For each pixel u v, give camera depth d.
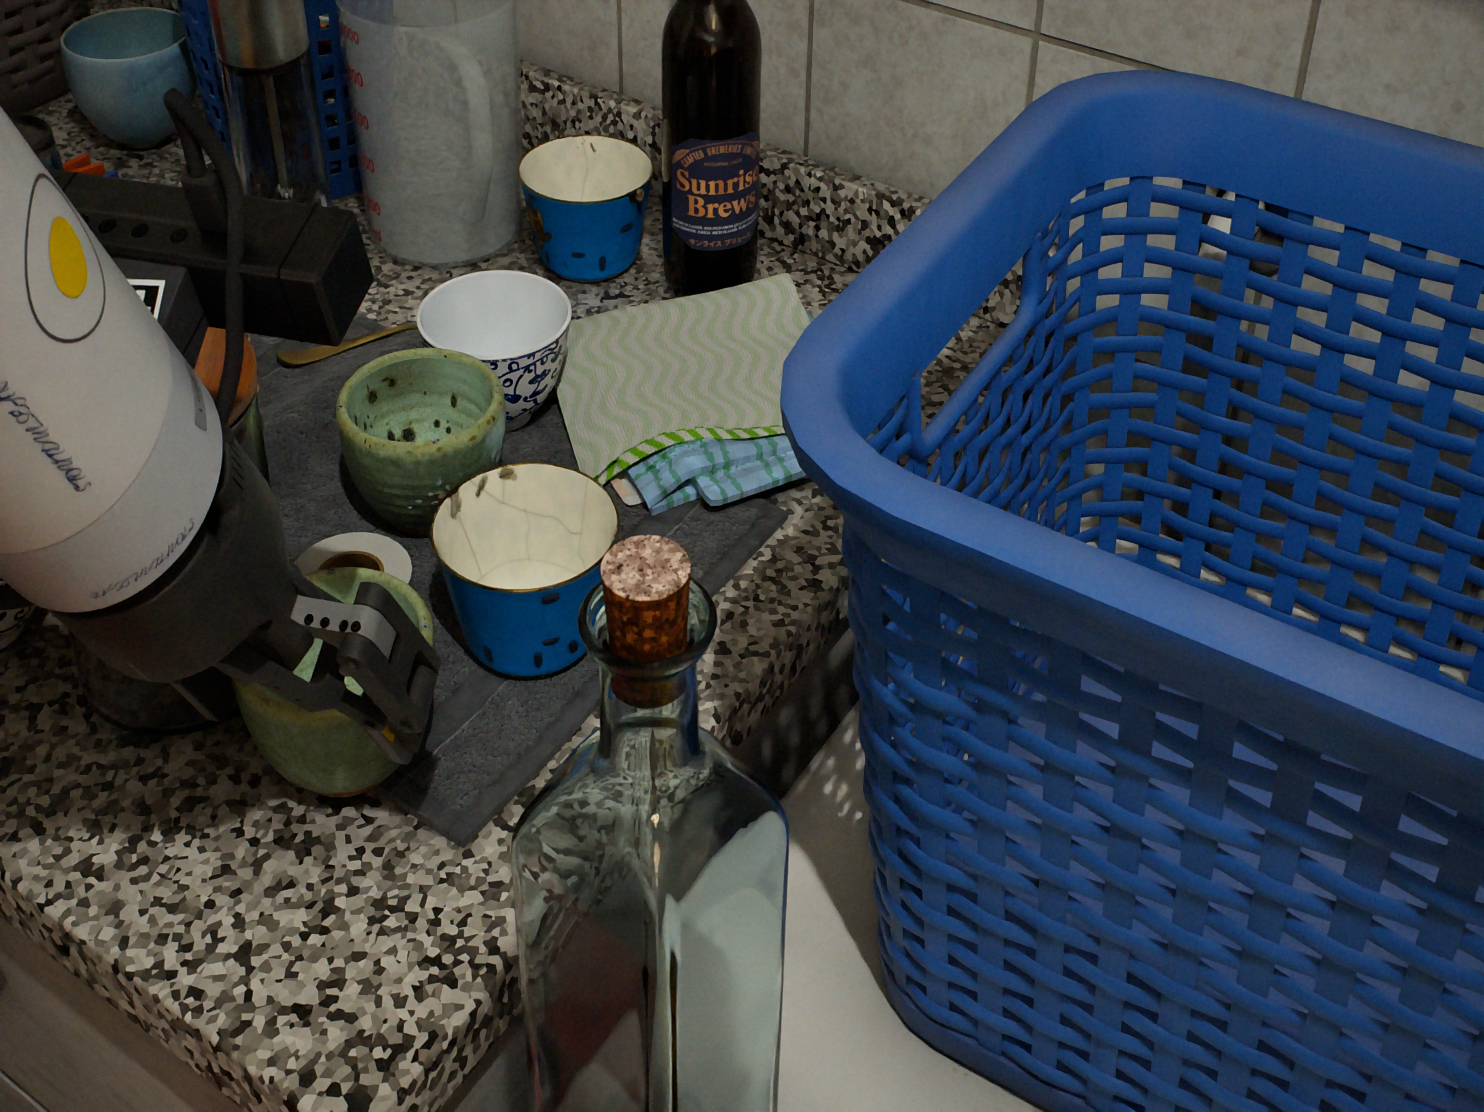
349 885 0.637
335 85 1.027
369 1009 0.594
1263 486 0.760
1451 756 0.413
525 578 0.761
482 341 0.887
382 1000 0.597
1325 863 0.721
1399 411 0.865
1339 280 0.708
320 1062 0.577
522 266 1.010
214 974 0.604
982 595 0.493
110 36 1.127
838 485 0.489
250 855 0.648
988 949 0.595
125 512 0.458
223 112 1.035
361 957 0.612
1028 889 0.564
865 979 0.675
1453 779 0.426
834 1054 0.647
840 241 1.011
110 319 0.435
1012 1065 0.625
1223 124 0.711
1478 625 0.891
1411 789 0.445
